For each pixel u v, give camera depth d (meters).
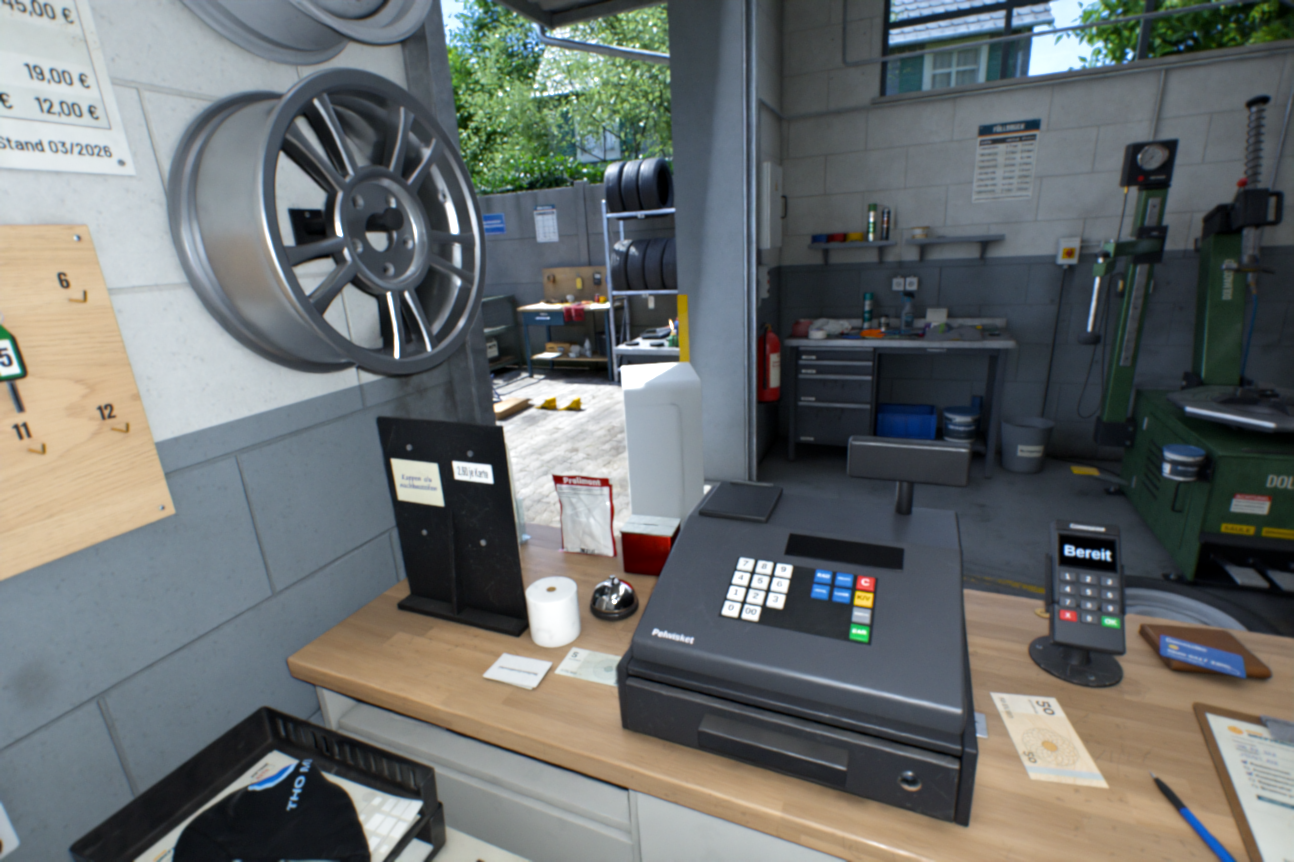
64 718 0.767
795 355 4.057
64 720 0.767
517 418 5.812
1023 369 4.010
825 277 4.333
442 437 0.977
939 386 4.243
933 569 0.775
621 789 0.895
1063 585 0.841
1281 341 3.461
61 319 0.725
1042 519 3.255
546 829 0.899
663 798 0.734
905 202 4.001
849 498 3.650
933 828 0.643
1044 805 0.661
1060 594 0.841
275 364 0.987
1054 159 3.629
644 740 0.779
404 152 0.968
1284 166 3.252
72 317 0.734
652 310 7.316
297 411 1.029
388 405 1.207
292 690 1.057
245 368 0.944
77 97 0.733
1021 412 4.088
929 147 3.860
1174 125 3.377
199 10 0.830
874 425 4.115
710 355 3.790
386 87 0.918
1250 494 2.414
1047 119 3.588
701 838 0.752
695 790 0.709
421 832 0.871
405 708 0.892
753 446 3.915
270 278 0.841
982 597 1.033
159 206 0.823
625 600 1.030
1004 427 3.866
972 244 3.920
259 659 0.998
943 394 4.248
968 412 3.939
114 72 0.767
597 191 7.156
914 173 3.933
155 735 0.863
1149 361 3.730
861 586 0.769
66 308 0.728
